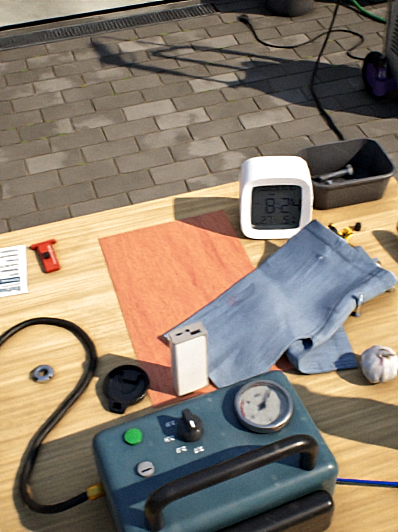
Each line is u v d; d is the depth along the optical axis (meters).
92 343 0.989
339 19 3.264
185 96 2.834
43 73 2.977
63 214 2.346
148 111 2.764
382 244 1.129
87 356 0.984
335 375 0.954
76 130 2.683
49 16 3.337
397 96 2.806
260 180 1.082
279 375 0.842
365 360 0.931
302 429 0.788
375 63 2.707
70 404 0.920
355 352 0.980
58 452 0.880
